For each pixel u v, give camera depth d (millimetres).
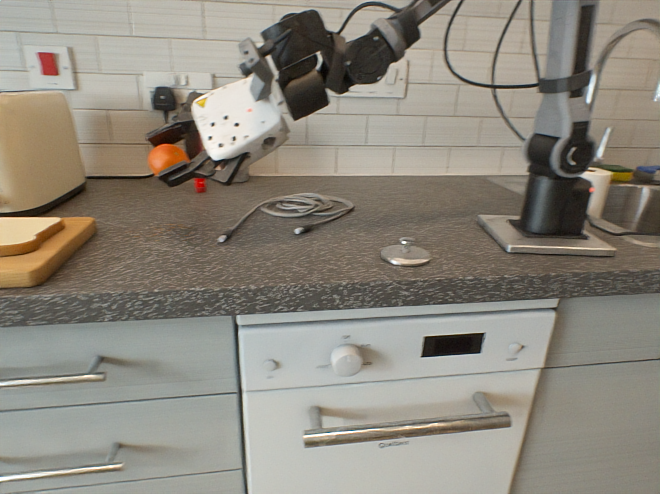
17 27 859
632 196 1063
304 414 595
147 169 998
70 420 557
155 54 914
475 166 1121
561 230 635
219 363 559
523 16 1000
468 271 537
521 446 709
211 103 529
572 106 564
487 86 594
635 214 1068
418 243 627
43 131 703
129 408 564
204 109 529
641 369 685
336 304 507
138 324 521
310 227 666
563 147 573
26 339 506
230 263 539
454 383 616
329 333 547
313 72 513
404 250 569
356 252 586
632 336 655
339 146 1047
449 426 565
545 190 613
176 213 732
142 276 497
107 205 765
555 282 544
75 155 818
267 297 489
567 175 591
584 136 571
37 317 456
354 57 506
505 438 676
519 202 870
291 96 514
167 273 506
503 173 1140
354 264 547
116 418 566
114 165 984
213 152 510
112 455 560
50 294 450
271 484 635
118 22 882
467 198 888
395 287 511
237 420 598
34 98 688
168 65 925
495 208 821
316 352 555
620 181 1091
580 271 547
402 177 1071
